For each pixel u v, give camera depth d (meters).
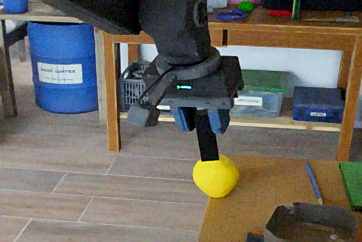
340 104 2.741
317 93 2.865
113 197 2.473
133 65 3.027
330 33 2.416
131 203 2.430
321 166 1.064
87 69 3.172
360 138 3.027
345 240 0.814
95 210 2.379
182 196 2.485
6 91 3.150
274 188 0.991
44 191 2.512
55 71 3.144
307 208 0.850
